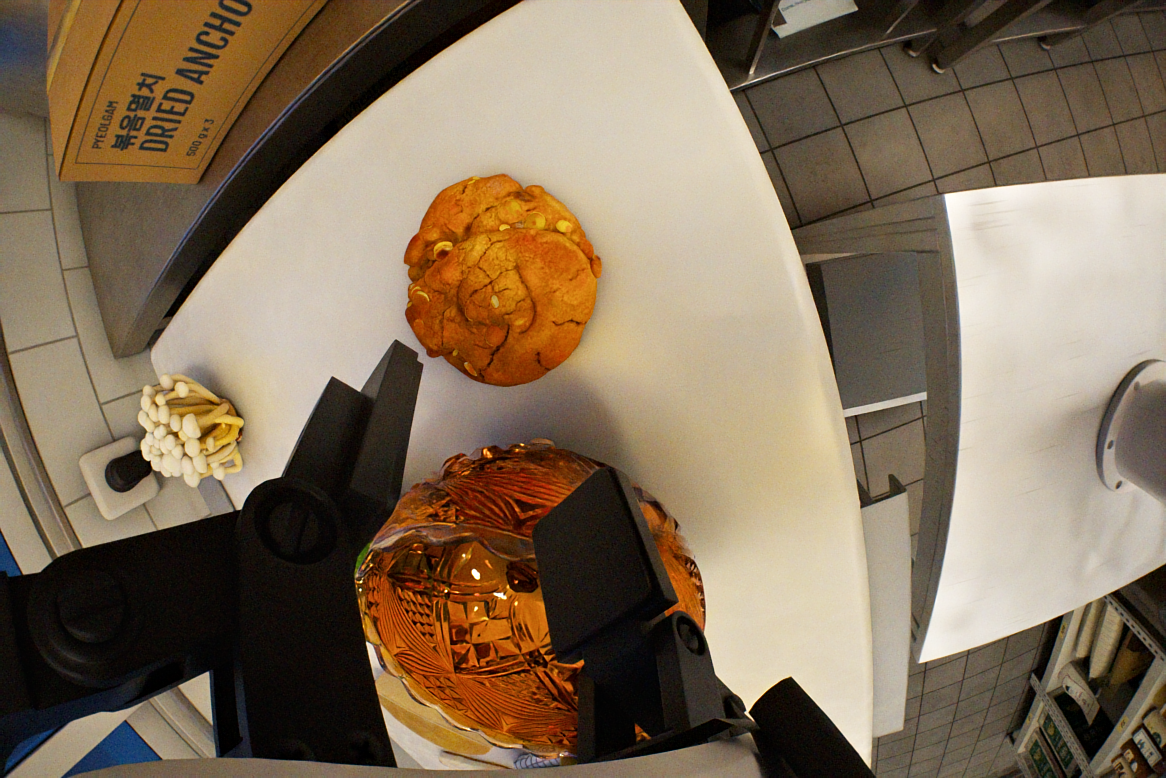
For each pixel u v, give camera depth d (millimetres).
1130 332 164
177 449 245
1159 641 367
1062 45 497
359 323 238
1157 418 139
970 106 668
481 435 237
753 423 198
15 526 226
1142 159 487
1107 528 200
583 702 72
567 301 179
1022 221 180
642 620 76
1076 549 215
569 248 176
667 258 187
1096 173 575
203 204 250
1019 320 198
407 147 200
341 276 232
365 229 220
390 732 417
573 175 186
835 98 773
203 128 204
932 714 1168
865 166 803
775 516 208
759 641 234
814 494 199
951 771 1246
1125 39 382
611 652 74
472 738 309
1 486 222
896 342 684
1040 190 169
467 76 182
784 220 172
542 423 226
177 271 306
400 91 192
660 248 186
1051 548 224
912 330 669
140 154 178
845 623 216
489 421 233
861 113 766
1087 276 170
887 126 757
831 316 707
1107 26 399
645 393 207
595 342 206
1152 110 417
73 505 274
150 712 303
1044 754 795
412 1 176
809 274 768
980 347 212
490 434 236
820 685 234
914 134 741
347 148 208
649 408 209
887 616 224
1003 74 604
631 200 183
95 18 95
